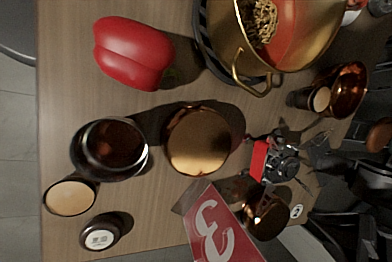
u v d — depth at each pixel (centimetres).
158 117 21.9
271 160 25.4
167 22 19.0
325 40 17.3
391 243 16.7
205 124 19.5
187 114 18.4
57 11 15.3
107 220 22.1
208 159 21.2
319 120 35.1
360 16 30.3
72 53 16.7
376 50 35.2
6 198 79.7
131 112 20.5
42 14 15.0
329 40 17.0
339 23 16.6
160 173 24.6
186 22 19.7
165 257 132.0
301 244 147.1
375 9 29.5
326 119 36.0
